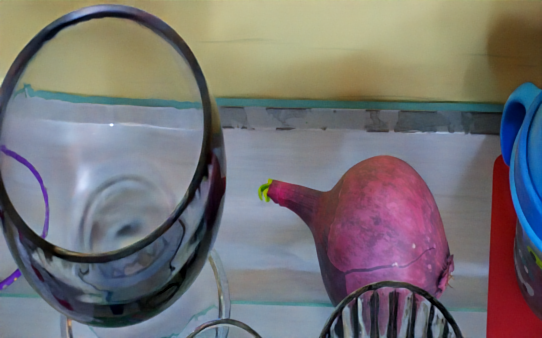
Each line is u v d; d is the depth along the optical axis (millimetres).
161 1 789
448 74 827
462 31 795
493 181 823
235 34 809
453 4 777
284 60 826
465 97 845
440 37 800
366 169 761
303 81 841
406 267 743
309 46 814
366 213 745
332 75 835
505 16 782
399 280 744
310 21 796
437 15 785
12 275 816
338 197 761
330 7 785
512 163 716
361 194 750
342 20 793
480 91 839
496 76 826
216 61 830
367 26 796
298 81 842
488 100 846
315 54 820
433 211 759
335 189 770
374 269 743
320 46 813
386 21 792
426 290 757
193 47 821
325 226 764
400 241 742
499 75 825
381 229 741
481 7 777
